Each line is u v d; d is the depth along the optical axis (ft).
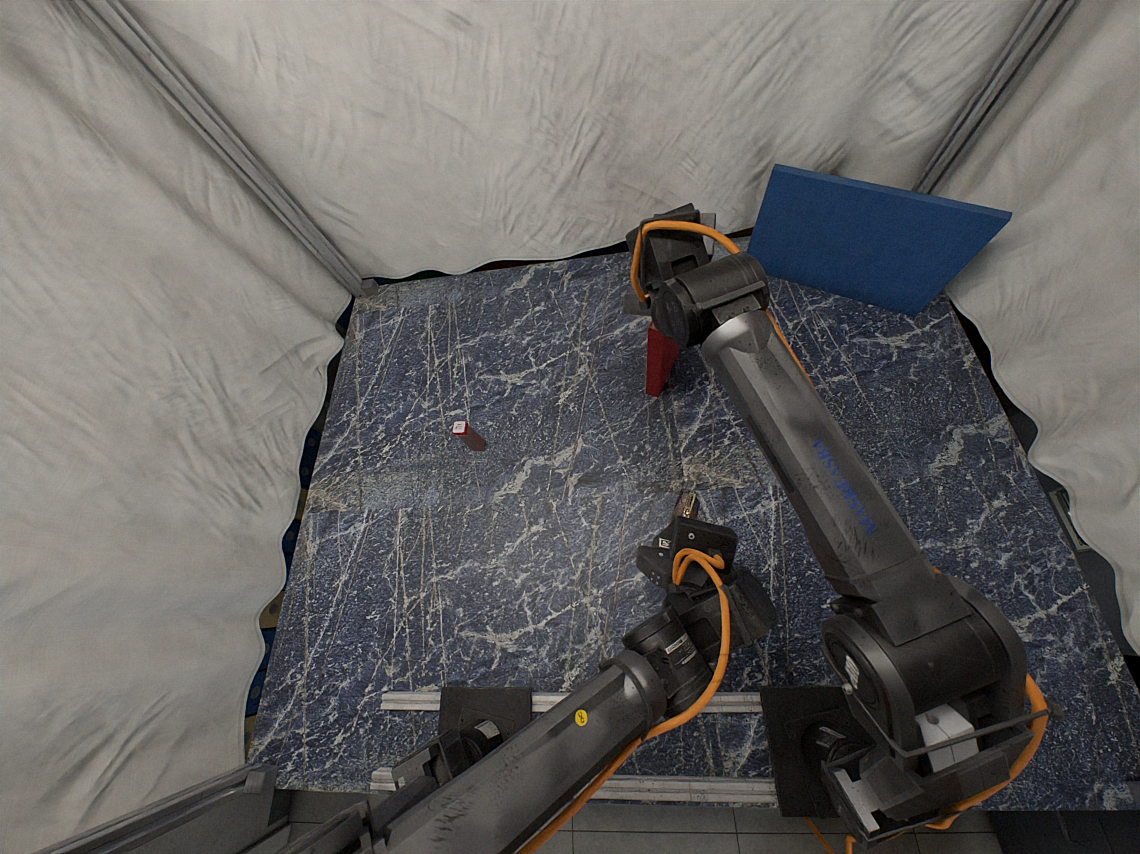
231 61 1.878
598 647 1.994
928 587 0.758
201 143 2.114
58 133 1.521
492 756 0.846
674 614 1.211
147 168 1.877
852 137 2.355
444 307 3.034
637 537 2.175
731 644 1.195
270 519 2.364
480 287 3.061
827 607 1.918
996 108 2.027
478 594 2.178
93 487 1.571
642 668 1.057
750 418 0.962
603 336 2.721
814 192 2.116
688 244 1.165
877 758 1.014
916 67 2.018
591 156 2.408
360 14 1.773
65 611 1.467
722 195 2.615
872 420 2.237
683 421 2.398
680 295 1.013
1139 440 1.603
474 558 2.258
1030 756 0.844
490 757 0.844
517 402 2.615
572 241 2.937
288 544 3.301
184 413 1.977
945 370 2.287
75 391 1.573
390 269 3.138
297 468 2.648
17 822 1.283
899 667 0.726
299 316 2.650
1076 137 1.751
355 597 2.268
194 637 1.924
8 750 1.290
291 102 2.064
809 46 1.933
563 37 1.880
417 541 2.345
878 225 2.097
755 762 1.730
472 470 2.472
